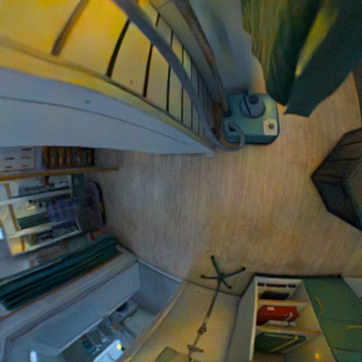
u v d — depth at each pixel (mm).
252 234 868
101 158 1859
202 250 1126
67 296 673
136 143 605
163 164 1221
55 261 820
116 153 1608
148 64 215
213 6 114
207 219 1063
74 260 1024
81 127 269
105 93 146
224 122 649
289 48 53
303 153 590
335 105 317
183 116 405
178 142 590
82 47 76
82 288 877
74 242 1731
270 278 703
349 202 227
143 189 1409
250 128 576
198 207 1093
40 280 553
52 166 1299
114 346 1036
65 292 717
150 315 1906
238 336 395
